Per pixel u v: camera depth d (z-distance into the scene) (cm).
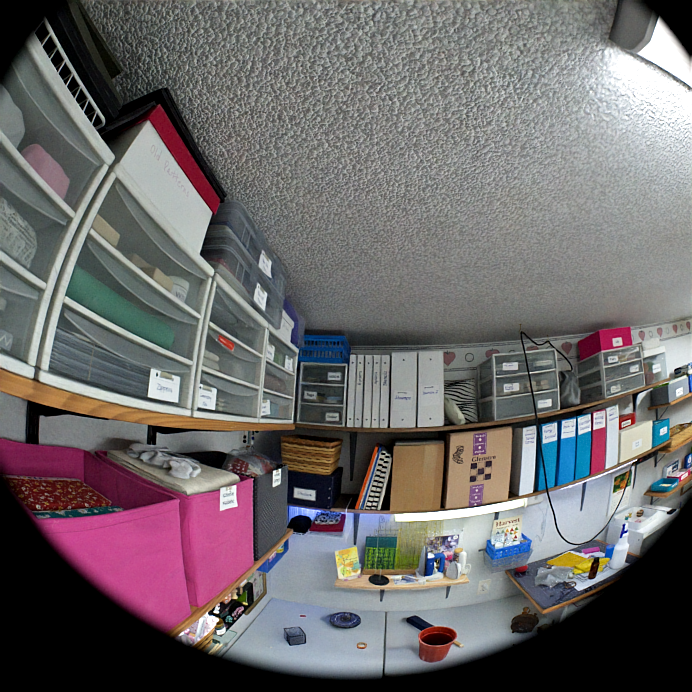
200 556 29.3
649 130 28.7
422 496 97.2
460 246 70.3
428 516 95.3
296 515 120.2
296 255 77.8
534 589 59.7
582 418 100.0
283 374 93.1
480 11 22.6
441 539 105.6
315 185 54.5
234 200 58.3
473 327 127.0
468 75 31.7
